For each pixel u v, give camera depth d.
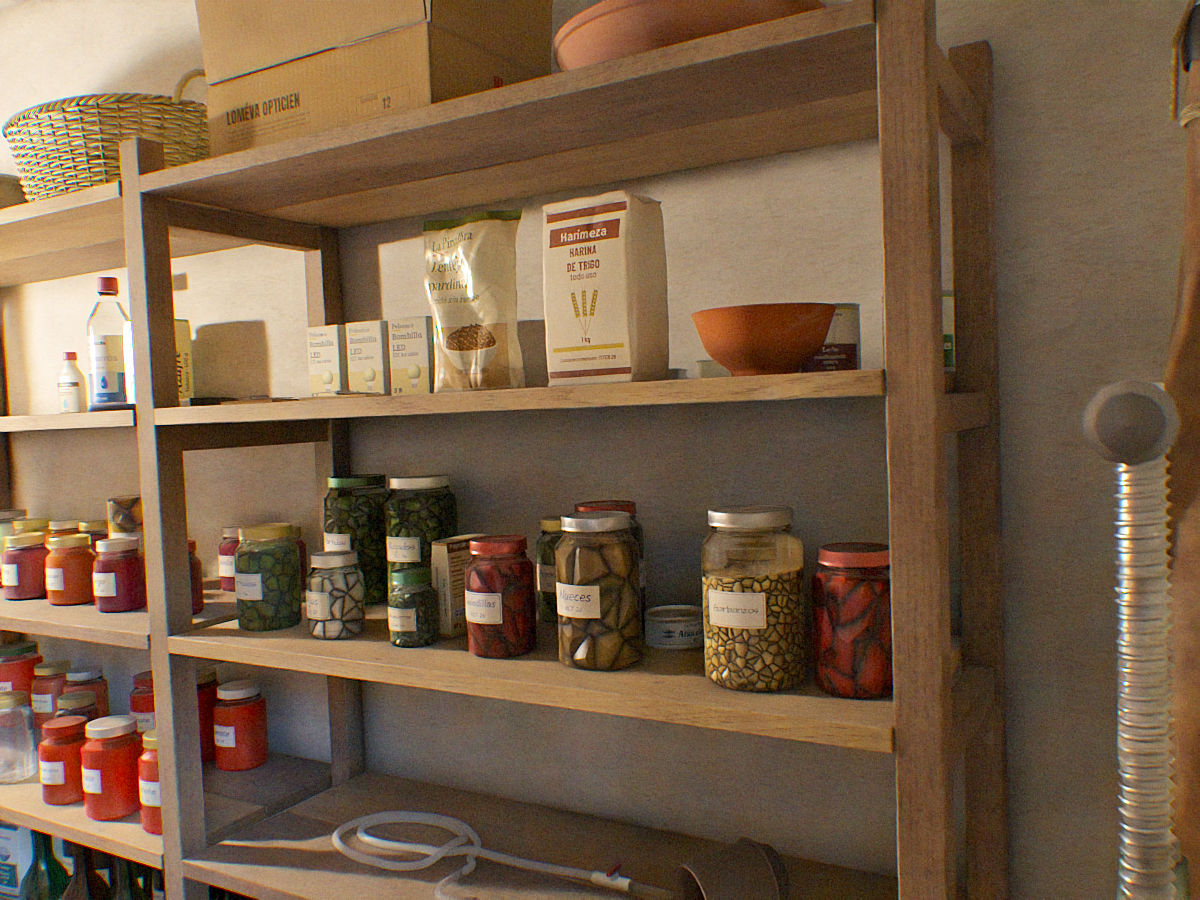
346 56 1.142
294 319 1.644
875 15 0.798
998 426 1.083
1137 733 0.439
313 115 1.174
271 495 1.698
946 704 0.816
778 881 1.068
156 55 1.777
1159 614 0.432
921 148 0.784
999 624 1.074
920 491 0.801
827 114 1.045
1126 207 1.026
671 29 0.931
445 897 1.180
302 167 1.176
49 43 1.934
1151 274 1.018
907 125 0.788
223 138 1.255
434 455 1.511
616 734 1.378
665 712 0.930
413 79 1.095
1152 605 0.432
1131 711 0.439
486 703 1.491
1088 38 1.034
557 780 1.434
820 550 0.935
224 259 1.721
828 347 1.065
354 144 1.086
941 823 0.809
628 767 1.372
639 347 1.003
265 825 1.412
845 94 0.979
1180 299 0.779
